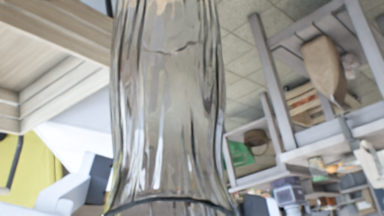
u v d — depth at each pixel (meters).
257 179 3.191
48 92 1.274
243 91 3.182
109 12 1.154
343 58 2.234
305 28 1.950
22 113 1.357
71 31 0.948
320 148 1.763
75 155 1.755
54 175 2.892
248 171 6.169
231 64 2.710
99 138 1.423
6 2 0.816
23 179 2.837
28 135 2.977
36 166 2.906
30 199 2.782
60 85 1.236
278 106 1.984
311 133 1.857
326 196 3.542
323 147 1.754
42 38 0.860
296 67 2.345
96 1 1.558
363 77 3.303
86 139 1.473
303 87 3.028
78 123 1.369
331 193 3.463
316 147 1.776
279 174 3.010
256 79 3.005
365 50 1.715
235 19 2.210
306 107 2.988
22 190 2.804
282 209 3.581
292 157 1.853
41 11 0.888
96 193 0.169
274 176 3.038
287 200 3.015
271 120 3.158
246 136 3.420
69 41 0.929
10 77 1.299
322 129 1.821
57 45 0.891
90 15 1.033
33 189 2.832
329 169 2.154
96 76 1.125
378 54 1.674
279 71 2.936
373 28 2.051
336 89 1.926
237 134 3.481
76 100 1.170
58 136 1.522
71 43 0.932
